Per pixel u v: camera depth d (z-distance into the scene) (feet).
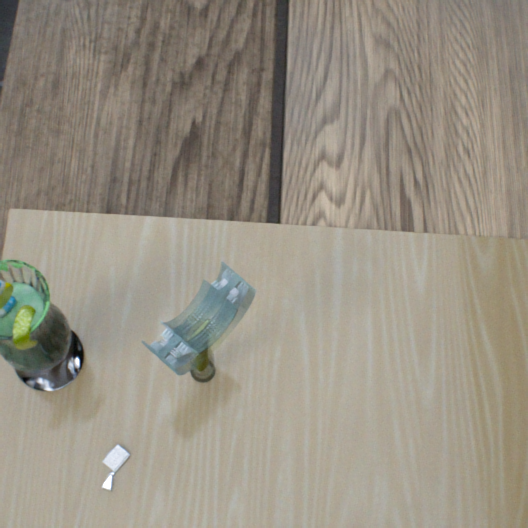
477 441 2.244
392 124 2.559
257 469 2.194
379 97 2.587
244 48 2.621
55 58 2.579
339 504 2.174
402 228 2.448
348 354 2.307
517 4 2.735
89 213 2.405
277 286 2.361
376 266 2.394
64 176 2.450
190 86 2.567
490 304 2.374
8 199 2.418
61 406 2.222
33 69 2.563
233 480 2.182
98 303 2.320
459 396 2.283
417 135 2.551
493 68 2.645
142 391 2.246
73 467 2.171
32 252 2.358
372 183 2.490
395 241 2.422
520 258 2.424
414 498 2.187
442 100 2.596
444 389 2.287
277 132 4.914
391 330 2.335
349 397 2.268
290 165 2.496
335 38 2.650
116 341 2.287
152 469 2.180
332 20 2.673
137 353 2.279
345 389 2.275
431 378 2.296
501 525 2.173
